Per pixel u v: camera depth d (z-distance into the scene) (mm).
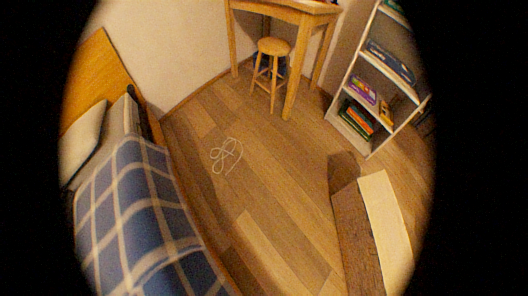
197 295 295
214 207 778
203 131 1057
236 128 1055
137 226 269
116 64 569
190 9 774
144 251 239
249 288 568
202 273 370
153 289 220
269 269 610
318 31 937
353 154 903
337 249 615
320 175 842
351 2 592
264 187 828
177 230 366
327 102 1190
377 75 683
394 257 320
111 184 330
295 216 733
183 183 853
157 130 885
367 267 393
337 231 655
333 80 1077
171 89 1054
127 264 218
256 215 750
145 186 365
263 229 712
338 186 794
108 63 523
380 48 505
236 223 733
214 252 607
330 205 742
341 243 608
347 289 500
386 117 607
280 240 677
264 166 894
